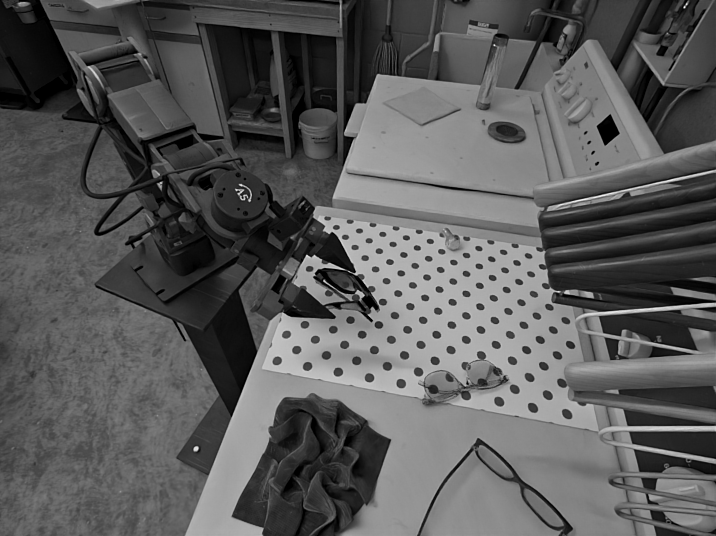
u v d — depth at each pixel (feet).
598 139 3.113
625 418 1.897
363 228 2.849
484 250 2.741
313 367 2.124
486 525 1.677
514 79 6.271
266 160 8.542
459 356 2.194
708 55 2.745
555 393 2.069
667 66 3.115
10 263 6.431
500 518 1.695
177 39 7.149
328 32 6.503
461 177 3.177
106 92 1.604
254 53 8.991
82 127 9.178
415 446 1.878
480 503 1.730
